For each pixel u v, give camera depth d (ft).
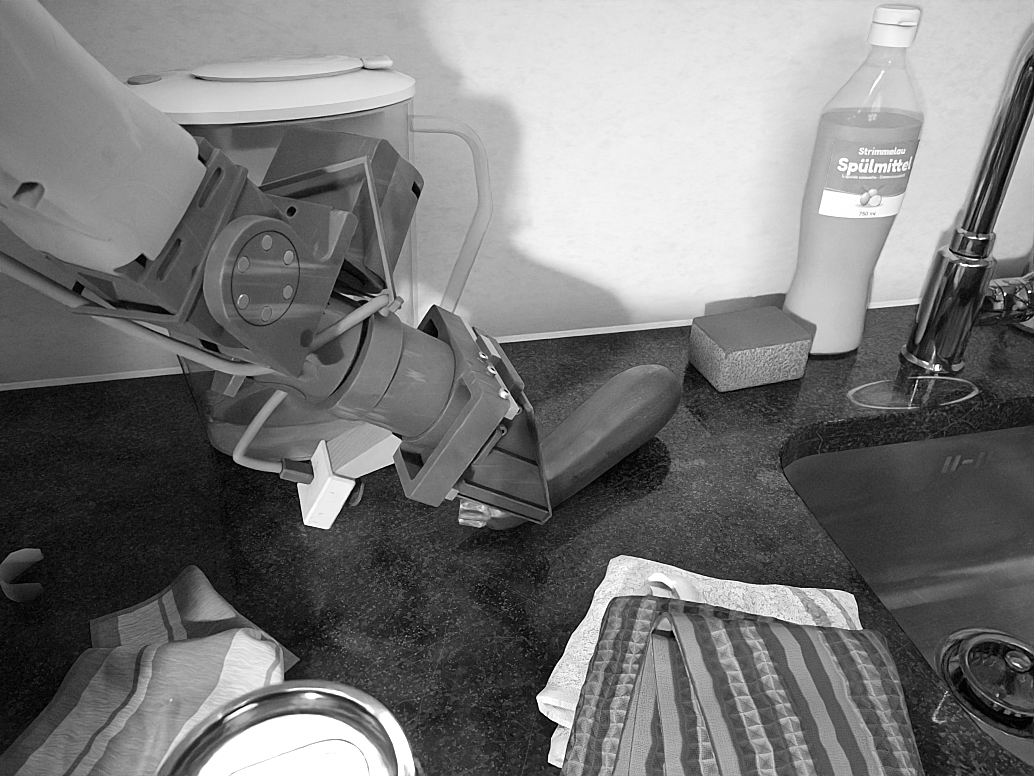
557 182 2.045
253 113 1.334
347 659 1.330
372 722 0.611
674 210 2.160
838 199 1.963
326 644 1.355
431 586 1.472
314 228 1.096
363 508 1.654
